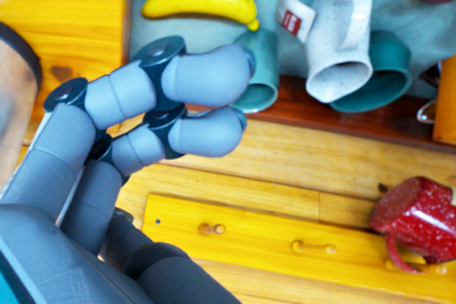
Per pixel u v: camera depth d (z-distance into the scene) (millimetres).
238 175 398
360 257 330
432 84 321
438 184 268
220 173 402
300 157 386
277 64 331
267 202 380
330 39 262
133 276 74
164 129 79
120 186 91
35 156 68
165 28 375
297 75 393
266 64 323
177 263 66
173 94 70
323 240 341
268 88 363
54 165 68
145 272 69
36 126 453
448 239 261
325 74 303
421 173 357
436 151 357
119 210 106
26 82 293
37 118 434
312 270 335
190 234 366
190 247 362
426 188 267
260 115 391
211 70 58
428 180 272
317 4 279
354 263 329
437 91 309
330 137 386
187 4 300
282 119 386
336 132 380
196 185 398
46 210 65
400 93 303
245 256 350
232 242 356
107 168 87
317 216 366
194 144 75
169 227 371
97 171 85
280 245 347
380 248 328
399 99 365
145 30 386
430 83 323
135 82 71
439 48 293
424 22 273
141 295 56
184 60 63
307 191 375
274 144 396
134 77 71
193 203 374
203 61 59
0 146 270
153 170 411
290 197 377
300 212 370
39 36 274
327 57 262
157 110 83
